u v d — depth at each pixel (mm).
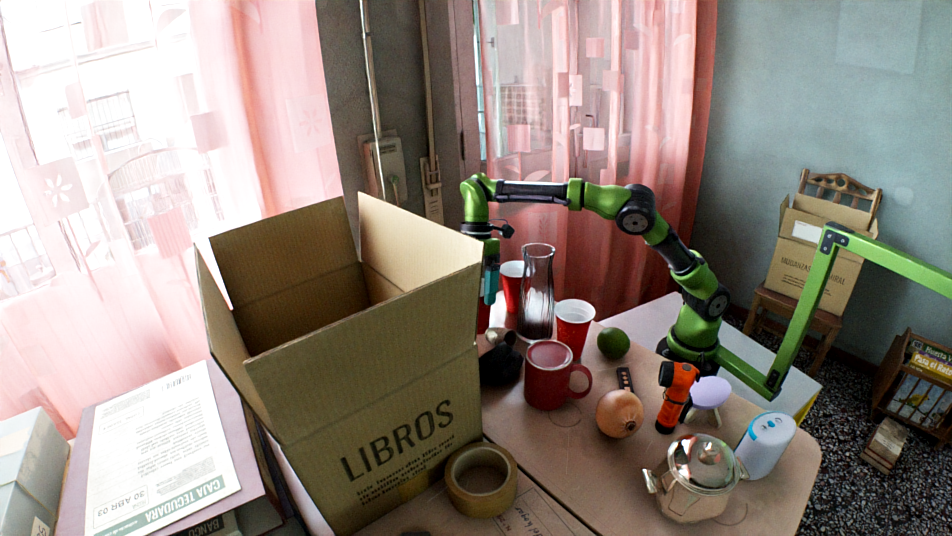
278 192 653
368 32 796
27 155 514
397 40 866
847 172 1282
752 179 1682
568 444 573
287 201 666
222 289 645
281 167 638
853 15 1022
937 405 934
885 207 1179
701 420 574
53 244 598
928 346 1041
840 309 1152
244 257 581
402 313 360
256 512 405
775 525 383
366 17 780
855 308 1397
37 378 445
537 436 594
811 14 1160
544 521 459
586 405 643
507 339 816
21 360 468
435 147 1047
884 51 979
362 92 865
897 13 877
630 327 1054
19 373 468
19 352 419
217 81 576
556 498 492
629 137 1677
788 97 1394
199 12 511
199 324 606
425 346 409
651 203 640
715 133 1762
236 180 660
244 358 436
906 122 1005
